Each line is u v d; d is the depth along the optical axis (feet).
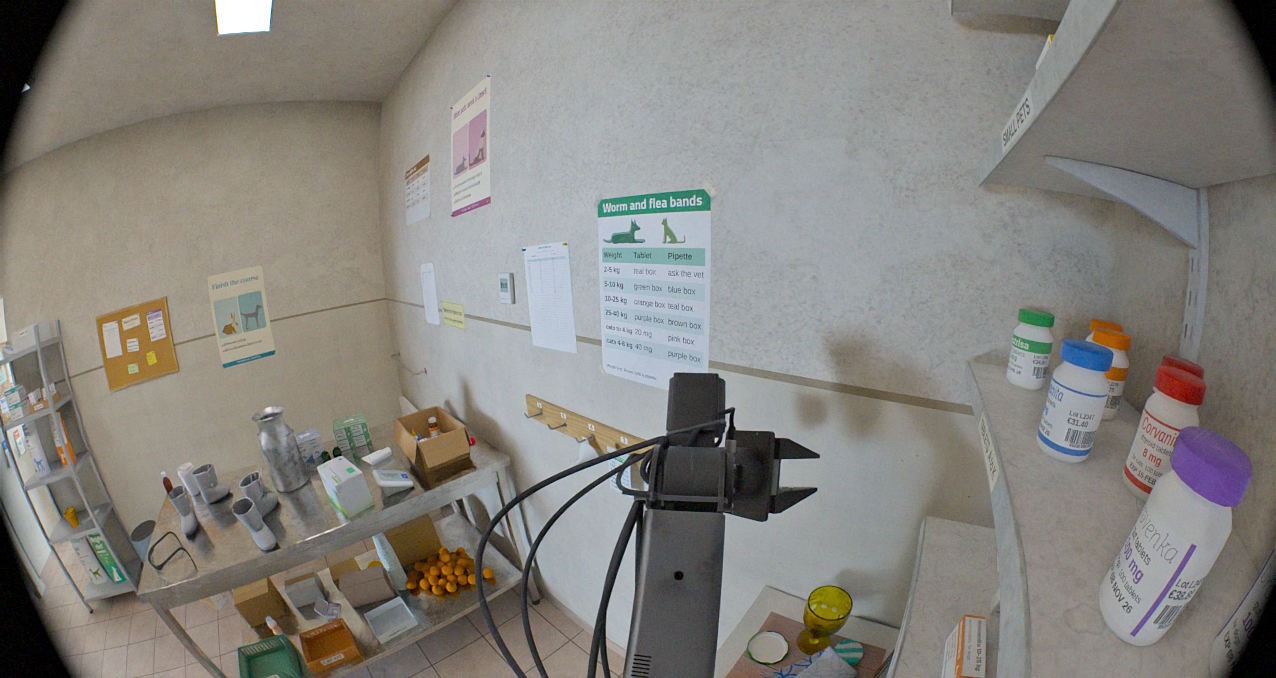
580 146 2.828
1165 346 0.480
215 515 2.220
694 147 2.224
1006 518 0.481
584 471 3.645
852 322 1.857
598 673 3.943
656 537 0.804
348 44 3.916
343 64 4.448
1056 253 1.089
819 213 1.850
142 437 2.776
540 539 0.934
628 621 3.888
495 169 3.666
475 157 3.903
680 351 2.612
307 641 2.681
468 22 3.699
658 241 2.545
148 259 2.874
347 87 5.338
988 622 0.812
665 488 0.887
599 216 2.837
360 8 3.155
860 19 1.390
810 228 1.900
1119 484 0.381
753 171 2.027
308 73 4.193
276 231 5.355
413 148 5.278
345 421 4.452
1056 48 0.249
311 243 6.066
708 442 1.132
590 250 2.974
